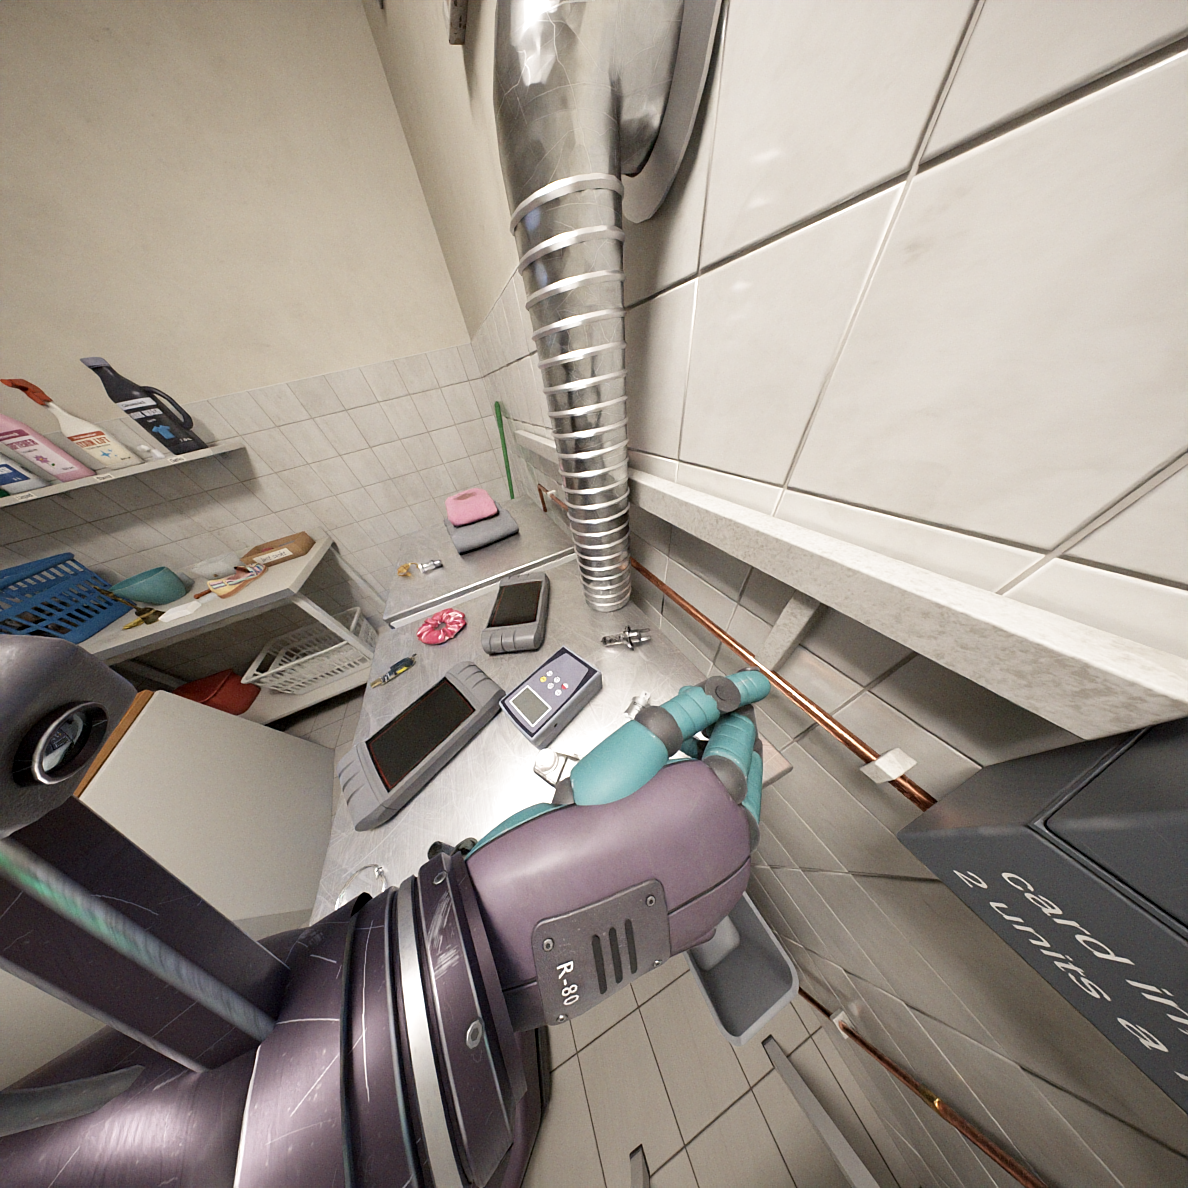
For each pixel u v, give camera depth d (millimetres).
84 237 784
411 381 1225
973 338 131
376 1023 50
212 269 887
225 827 881
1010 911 128
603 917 70
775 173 168
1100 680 118
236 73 731
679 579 447
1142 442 107
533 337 265
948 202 123
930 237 130
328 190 881
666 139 201
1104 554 123
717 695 113
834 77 136
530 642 461
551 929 67
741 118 171
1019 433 130
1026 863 116
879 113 129
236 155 795
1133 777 102
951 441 148
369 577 1693
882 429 170
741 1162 579
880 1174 548
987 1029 269
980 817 133
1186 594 111
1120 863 93
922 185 127
